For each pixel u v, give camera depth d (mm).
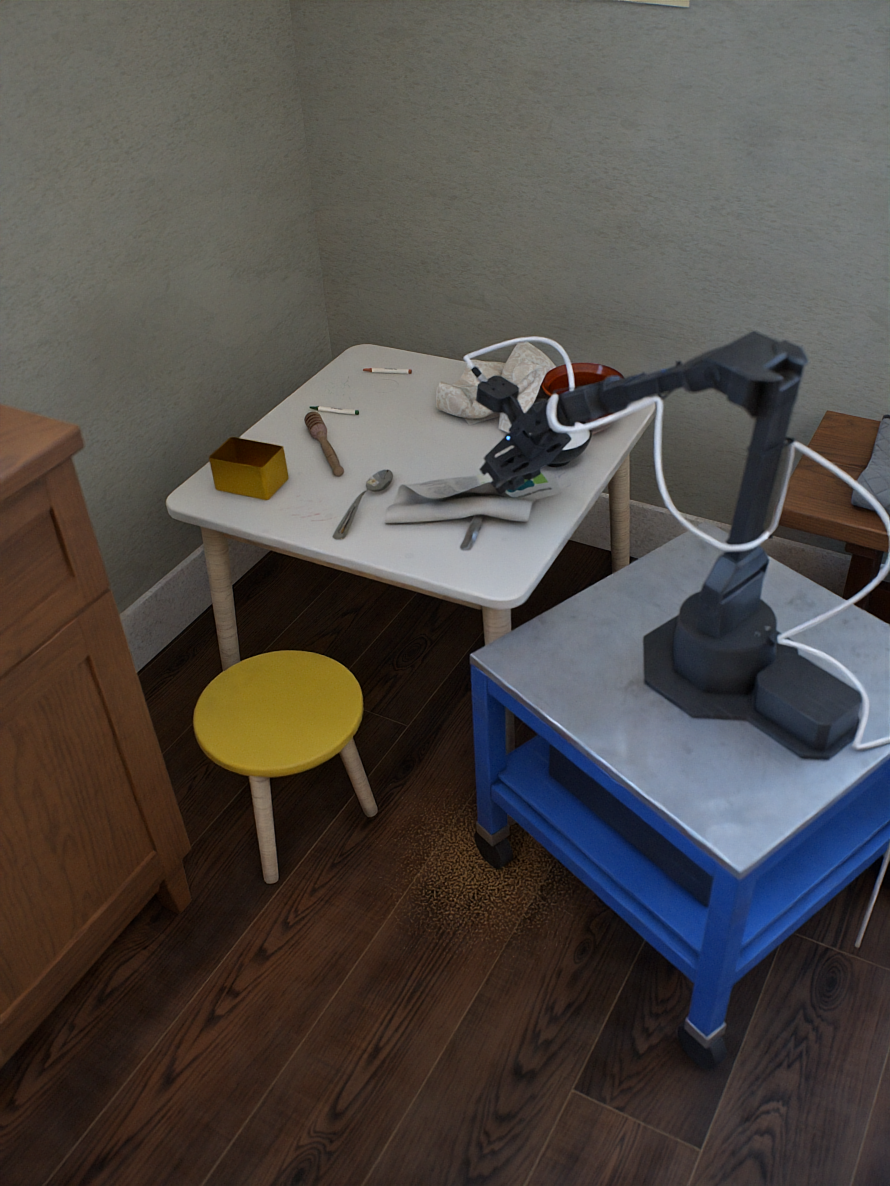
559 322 2146
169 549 2172
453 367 2028
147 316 1938
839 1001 1535
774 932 1396
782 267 1862
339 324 2426
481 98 1955
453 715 2027
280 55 2050
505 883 1726
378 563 1567
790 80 1682
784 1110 1417
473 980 1596
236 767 1578
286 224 2212
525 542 1588
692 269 1946
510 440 1527
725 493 2183
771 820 1241
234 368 2195
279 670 1730
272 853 1715
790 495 1738
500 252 2121
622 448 1776
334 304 2400
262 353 2262
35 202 1654
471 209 2097
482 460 1769
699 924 1396
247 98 2004
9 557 1184
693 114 1787
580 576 2331
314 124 2159
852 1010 1523
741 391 1151
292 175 2185
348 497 1704
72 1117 1458
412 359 2062
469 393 1885
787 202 1795
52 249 1709
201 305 2056
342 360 2074
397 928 1673
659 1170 1367
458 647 2174
